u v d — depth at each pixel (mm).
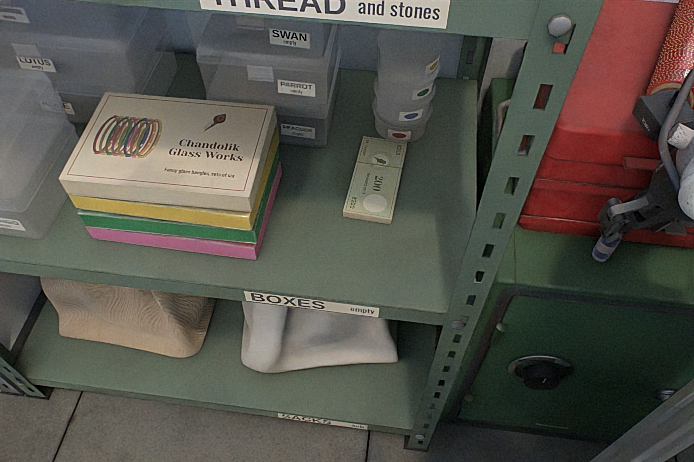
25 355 1151
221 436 1161
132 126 710
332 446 1151
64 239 767
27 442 1151
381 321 1037
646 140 625
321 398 1105
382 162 837
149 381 1122
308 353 1128
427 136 884
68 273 755
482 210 540
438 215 795
